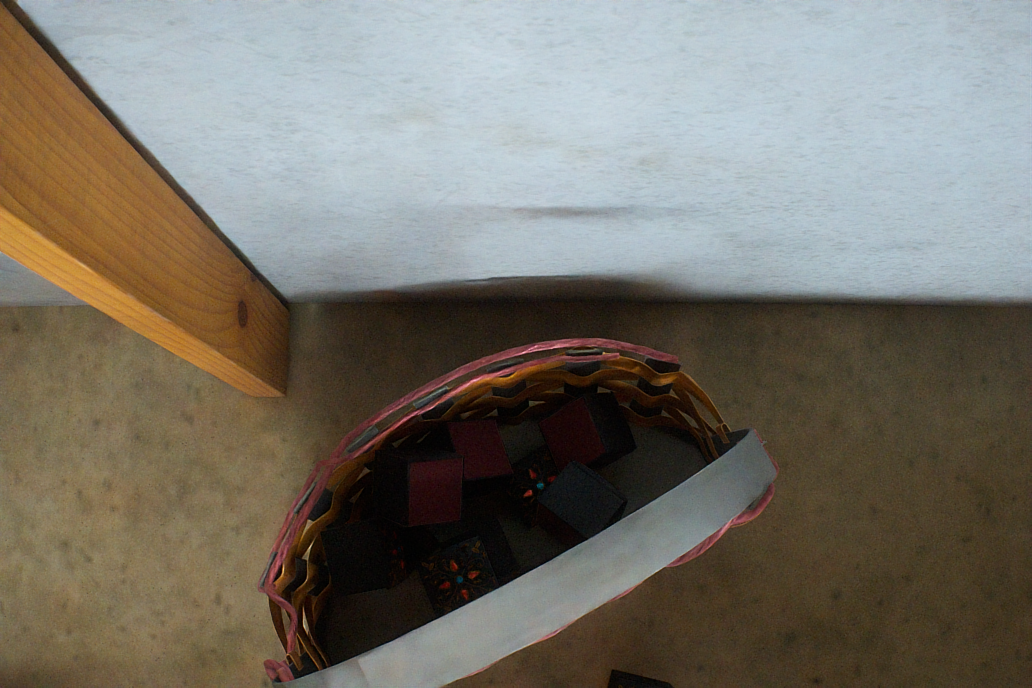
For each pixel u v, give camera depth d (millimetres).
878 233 709
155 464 903
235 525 891
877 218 674
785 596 875
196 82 467
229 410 914
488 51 445
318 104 500
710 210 668
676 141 550
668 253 773
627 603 875
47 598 874
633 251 768
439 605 757
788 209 662
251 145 552
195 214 640
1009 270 798
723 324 930
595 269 821
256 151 561
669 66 458
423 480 758
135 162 526
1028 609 868
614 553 479
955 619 867
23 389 918
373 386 918
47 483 898
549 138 548
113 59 436
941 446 904
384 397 916
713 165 585
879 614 870
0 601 872
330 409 914
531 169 596
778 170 590
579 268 818
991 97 468
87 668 860
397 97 494
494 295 910
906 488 895
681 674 861
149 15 398
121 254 510
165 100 486
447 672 468
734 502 524
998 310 933
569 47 441
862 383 917
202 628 870
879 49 428
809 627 869
